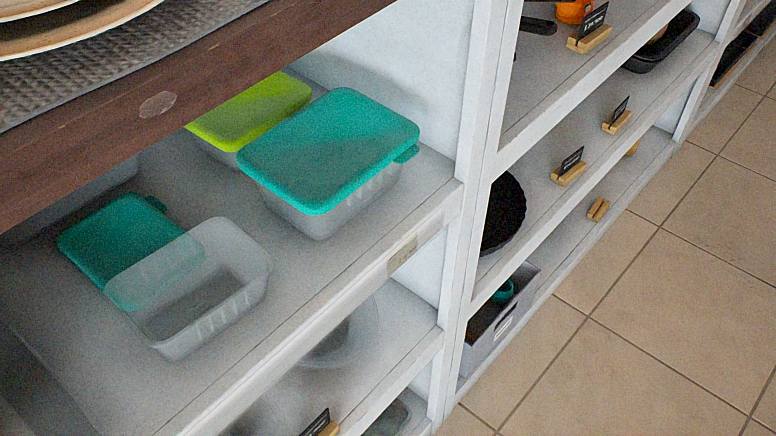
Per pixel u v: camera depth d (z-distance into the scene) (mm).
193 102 392
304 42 441
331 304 762
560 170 1374
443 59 824
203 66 385
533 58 1087
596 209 1796
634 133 1519
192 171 898
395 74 900
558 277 1667
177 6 407
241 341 719
